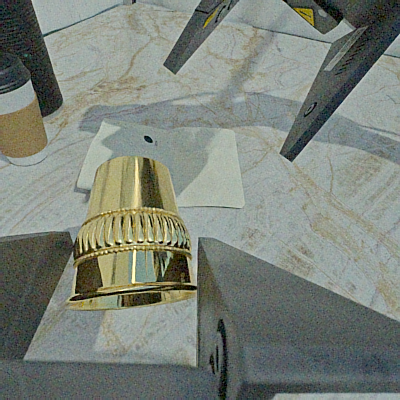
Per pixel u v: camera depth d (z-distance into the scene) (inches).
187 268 4.35
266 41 25.30
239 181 12.41
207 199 11.55
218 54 22.50
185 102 17.15
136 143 13.04
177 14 28.61
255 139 15.12
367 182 13.45
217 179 12.06
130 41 22.94
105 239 3.97
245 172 13.28
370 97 19.44
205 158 12.85
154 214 4.34
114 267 3.79
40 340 7.91
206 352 2.02
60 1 22.81
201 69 20.42
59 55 20.21
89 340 8.00
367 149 15.27
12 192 11.42
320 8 5.78
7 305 3.02
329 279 9.85
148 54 21.49
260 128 15.86
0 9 10.92
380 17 4.61
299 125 4.94
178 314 8.67
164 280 3.85
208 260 2.30
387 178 13.76
